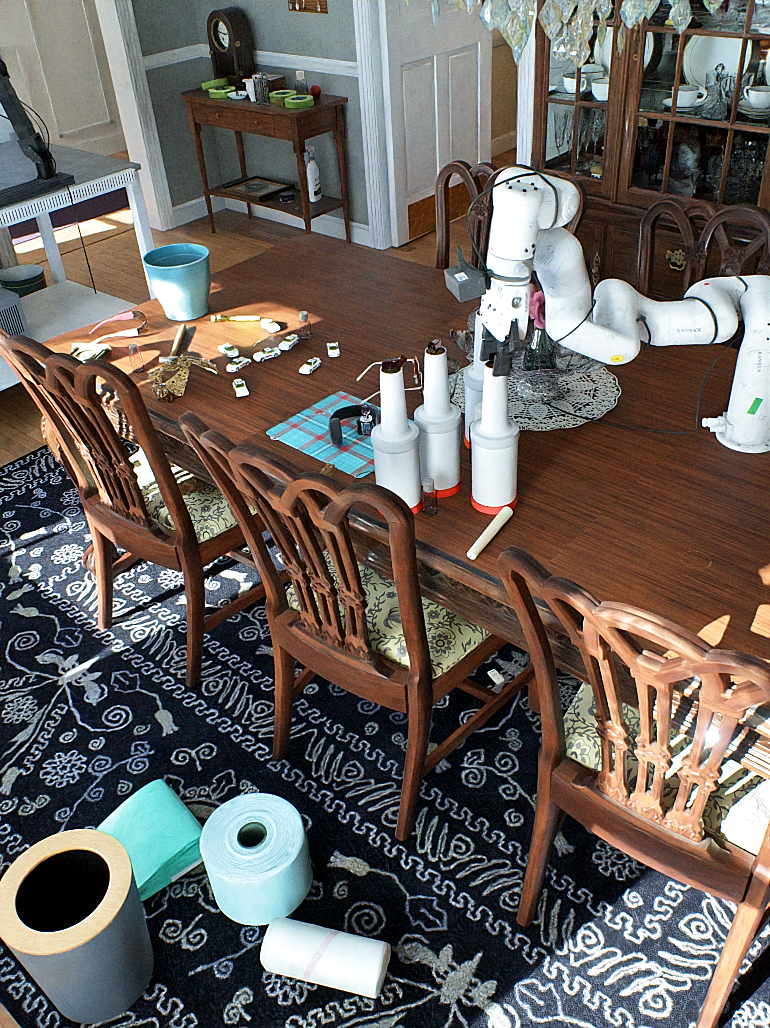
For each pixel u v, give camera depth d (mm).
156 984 1854
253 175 5466
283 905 1929
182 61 5188
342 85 4683
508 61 6092
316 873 2032
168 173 5380
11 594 2860
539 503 1784
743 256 2395
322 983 1798
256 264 2871
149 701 2469
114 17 4834
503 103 6212
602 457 1899
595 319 1761
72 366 1914
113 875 1714
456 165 2868
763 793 1594
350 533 1892
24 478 3388
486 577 1632
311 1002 1808
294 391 2200
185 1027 1784
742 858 1532
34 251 5333
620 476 1841
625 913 1917
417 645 1792
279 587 2047
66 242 5425
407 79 4630
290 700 2225
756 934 1695
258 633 2656
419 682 1858
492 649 2038
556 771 1693
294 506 1632
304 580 1875
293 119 4509
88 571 2929
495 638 2028
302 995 1820
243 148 5340
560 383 2157
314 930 1832
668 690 1278
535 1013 1767
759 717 1359
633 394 2097
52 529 3122
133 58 4949
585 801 1651
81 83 6576
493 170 2817
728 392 2080
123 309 4005
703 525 1700
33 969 1657
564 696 2399
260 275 2797
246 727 2377
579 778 1669
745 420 1860
